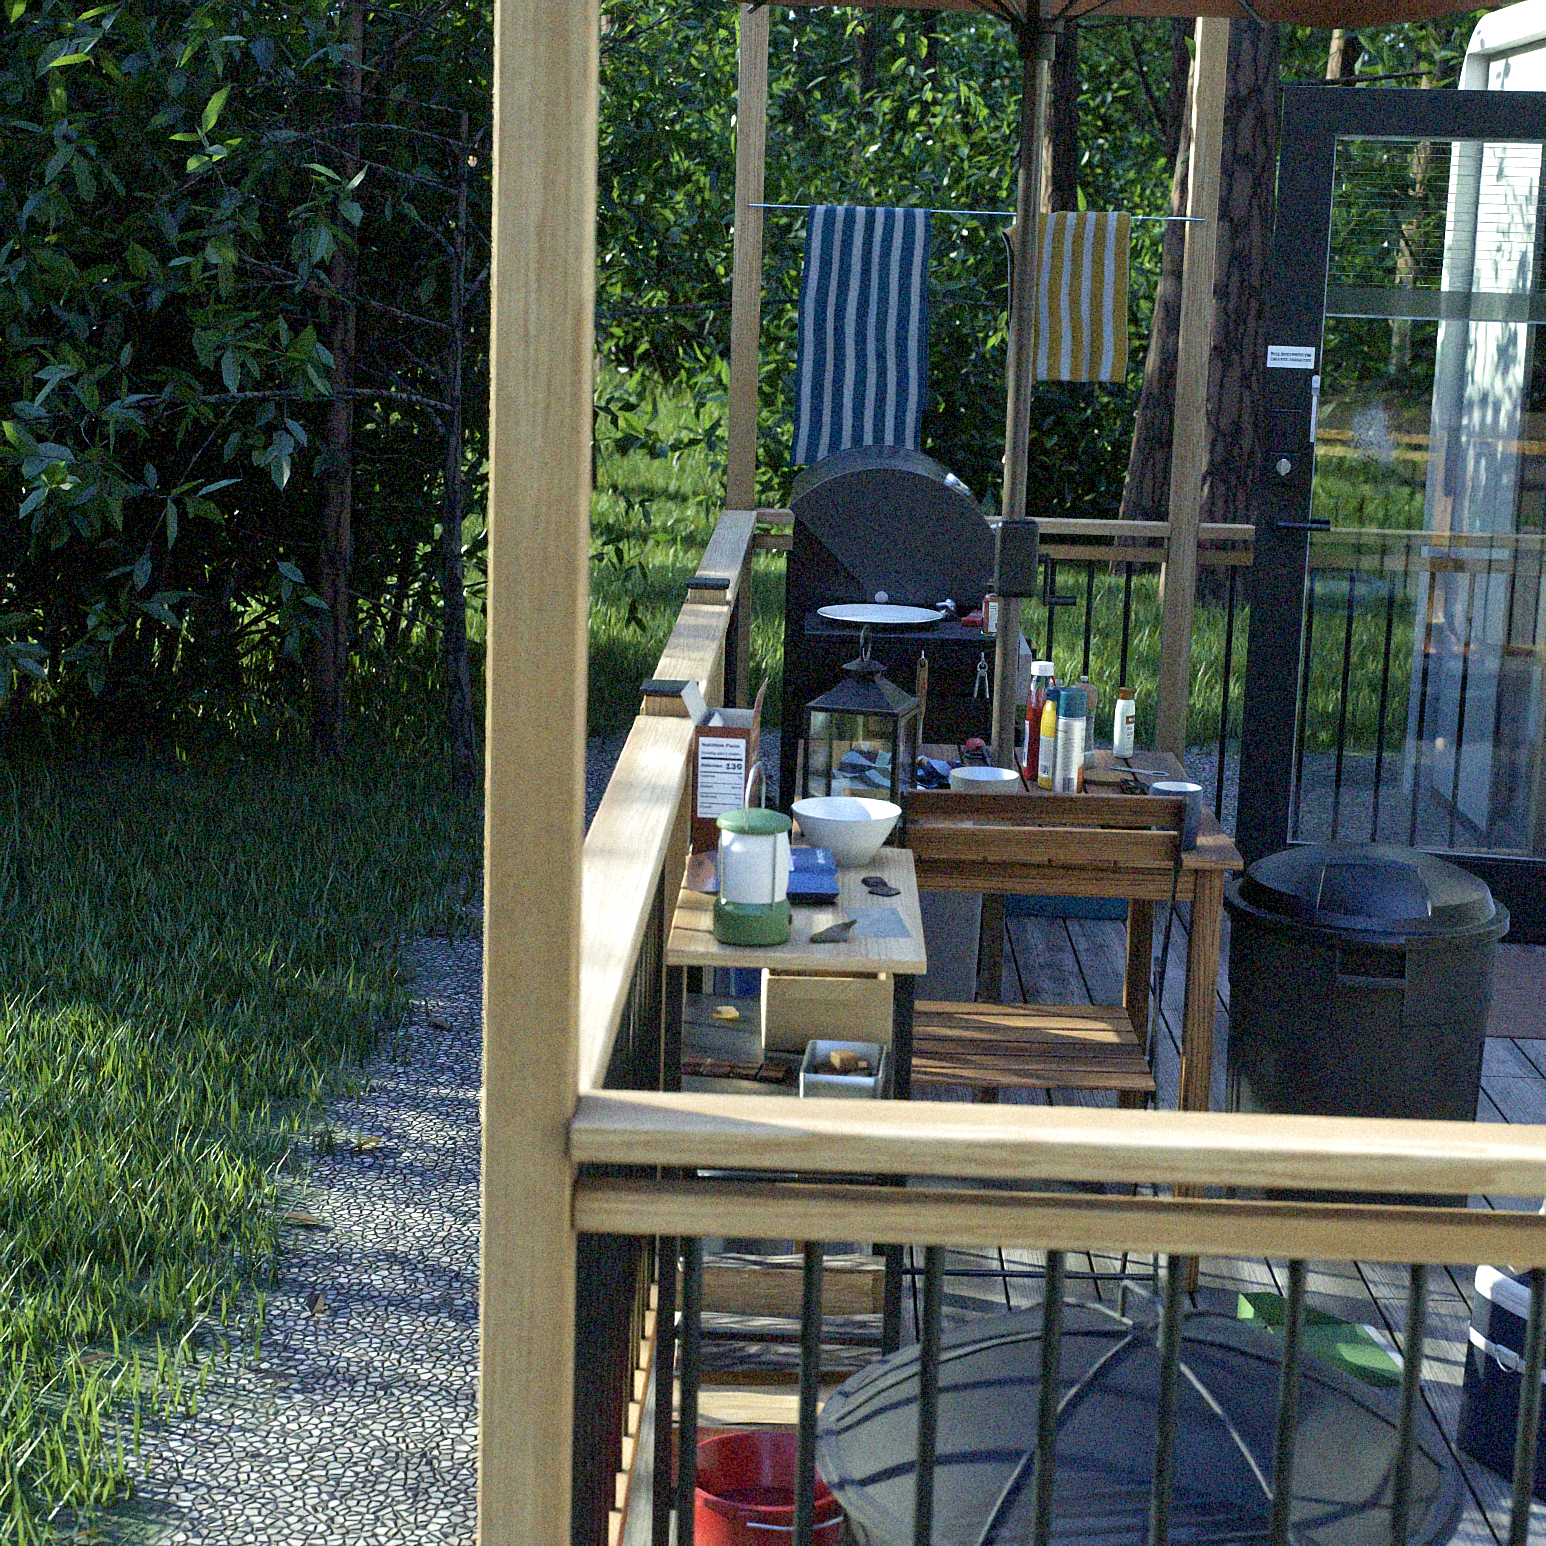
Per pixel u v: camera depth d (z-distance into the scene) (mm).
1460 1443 3789
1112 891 4227
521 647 2068
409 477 9488
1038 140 4409
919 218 6799
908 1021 3257
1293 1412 2202
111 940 6316
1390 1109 4475
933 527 5704
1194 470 6937
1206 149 6787
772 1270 3636
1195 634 11792
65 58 6350
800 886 3455
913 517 5701
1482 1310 3728
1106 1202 2179
